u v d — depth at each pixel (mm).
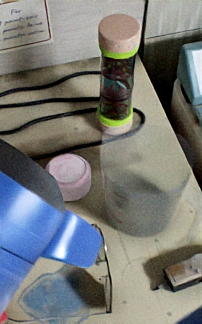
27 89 1170
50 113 1148
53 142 1115
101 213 1041
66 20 1129
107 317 948
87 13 1128
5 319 919
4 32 1113
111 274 985
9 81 1187
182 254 1004
